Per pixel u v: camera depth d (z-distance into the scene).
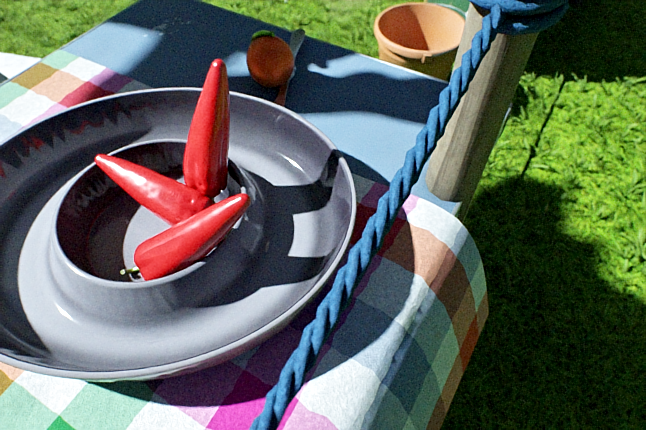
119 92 0.594
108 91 0.595
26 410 0.354
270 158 0.502
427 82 0.612
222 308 0.391
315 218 0.452
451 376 0.475
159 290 0.367
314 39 0.676
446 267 0.446
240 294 0.399
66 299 0.392
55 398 0.359
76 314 0.387
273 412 0.212
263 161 0.500
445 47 1.525
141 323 0.378
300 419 0.345
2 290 0.404
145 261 0.382
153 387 0.364
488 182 1.338
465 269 0.466
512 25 0.316
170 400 0.358
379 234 0.249
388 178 0.507
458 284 0.456
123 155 0.459
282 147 0.500
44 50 1.762
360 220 0.462
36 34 1.831
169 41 0.675
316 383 0.361
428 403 0.429
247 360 0.376
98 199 0.457
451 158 0.441
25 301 0.398
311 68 0.633
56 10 1.944
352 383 0.364
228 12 0.725
